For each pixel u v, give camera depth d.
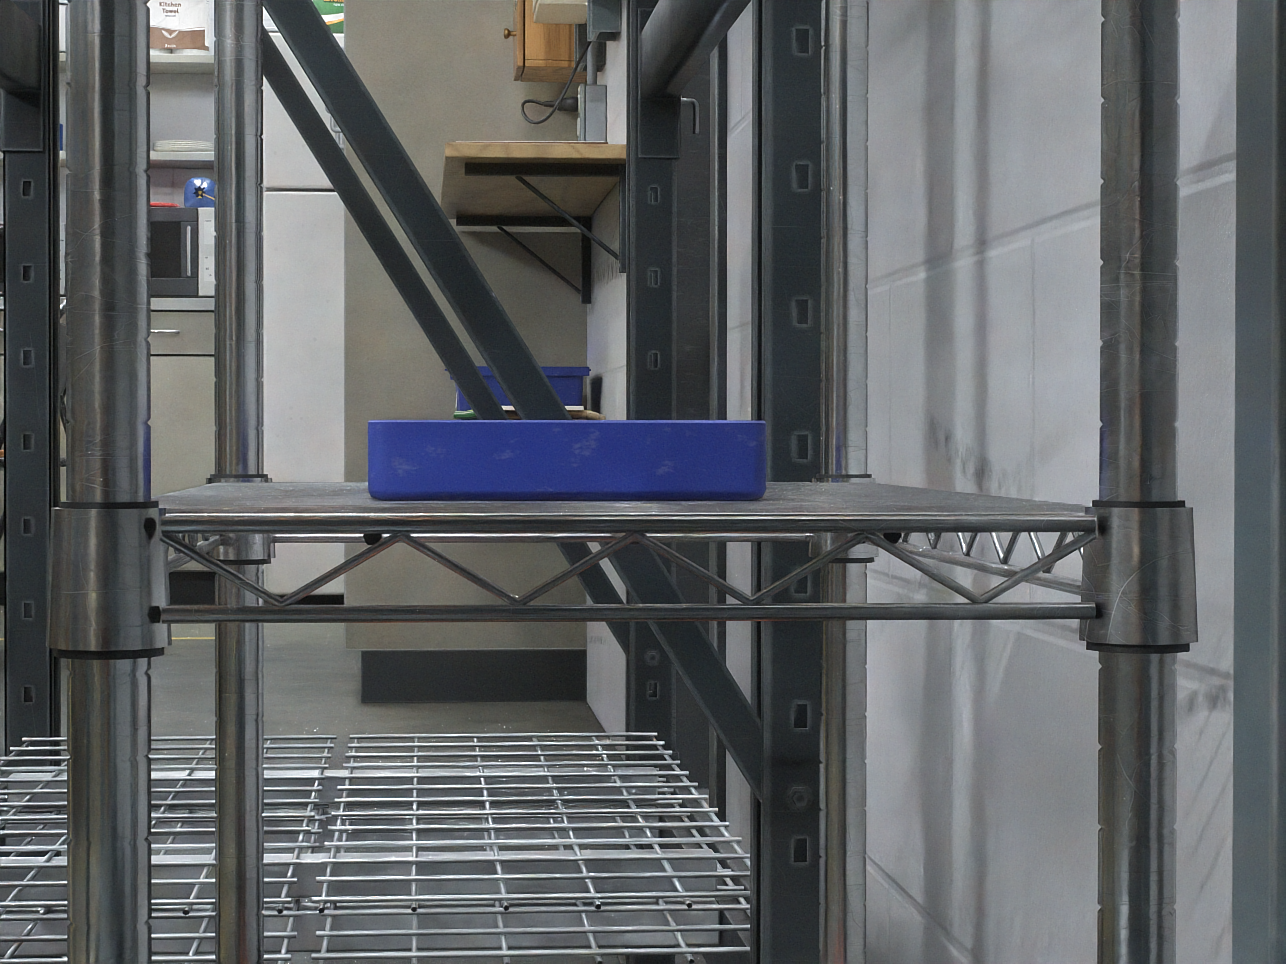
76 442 0.779
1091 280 1.222
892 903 1.736
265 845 1.724
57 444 2.389
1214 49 1.033
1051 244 1.299
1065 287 1.271
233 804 1.347
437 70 4.883
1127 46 0.803
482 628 4.907
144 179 0.785
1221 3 1.024
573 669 4.923
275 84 2.371
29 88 2.320
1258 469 0.699
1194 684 1.059
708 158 3.641
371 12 4.871
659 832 2.162
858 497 1.045
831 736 1.376
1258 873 0.699
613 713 4.242
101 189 0.775
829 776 1.376
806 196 1.460
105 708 0.777
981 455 1.461
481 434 0.963
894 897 1.729
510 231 4.900
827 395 1.376
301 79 7.526
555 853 1.733
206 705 4.841
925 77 1.623
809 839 1.466
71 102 0.780
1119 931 0.808
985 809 1.451
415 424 0.961
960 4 1.518
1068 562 1.265
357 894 1.707
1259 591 0.698
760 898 1.523
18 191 2.336
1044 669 1.314
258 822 1.354
